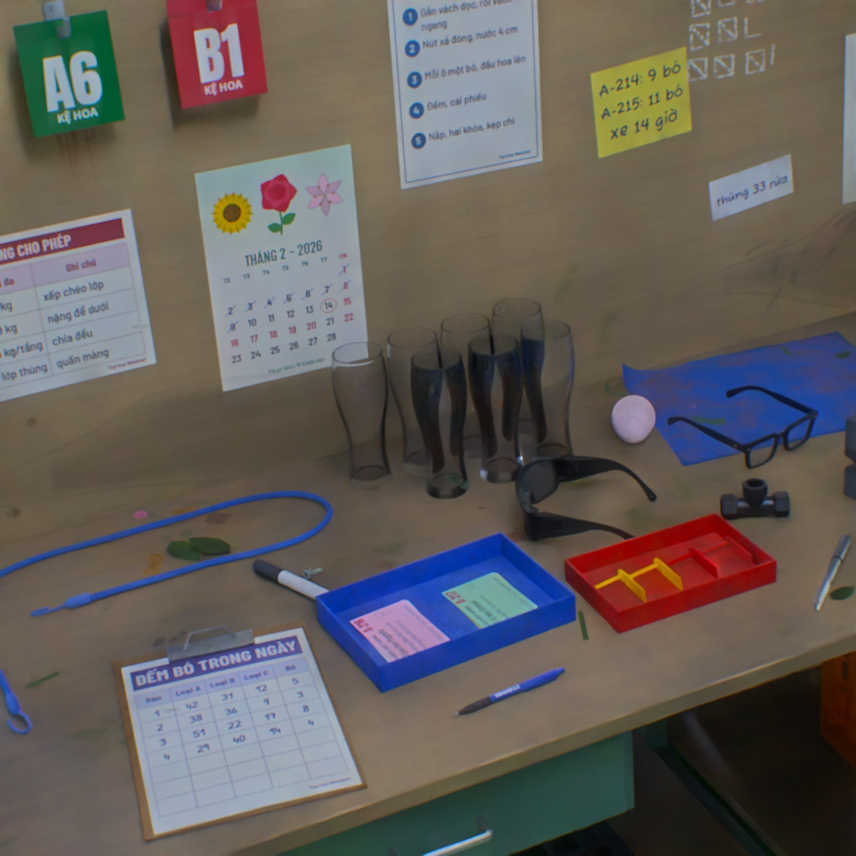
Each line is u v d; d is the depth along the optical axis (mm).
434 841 1742
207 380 2198
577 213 2327
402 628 1904
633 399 2252
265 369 2226
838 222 2518
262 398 2241
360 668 1849
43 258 2043
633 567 1982
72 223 2041
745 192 2427
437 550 2061
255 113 2080
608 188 2331
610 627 1882
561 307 2377
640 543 1997
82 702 1838
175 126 2046
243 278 2161
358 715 1775
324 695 1803
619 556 1992
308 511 2175
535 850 2444
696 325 2487
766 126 2397
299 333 2225
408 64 2136
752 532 2037
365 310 2252
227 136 2077
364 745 1728
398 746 1722
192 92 1997
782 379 2398
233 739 1746
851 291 2582
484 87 2192
